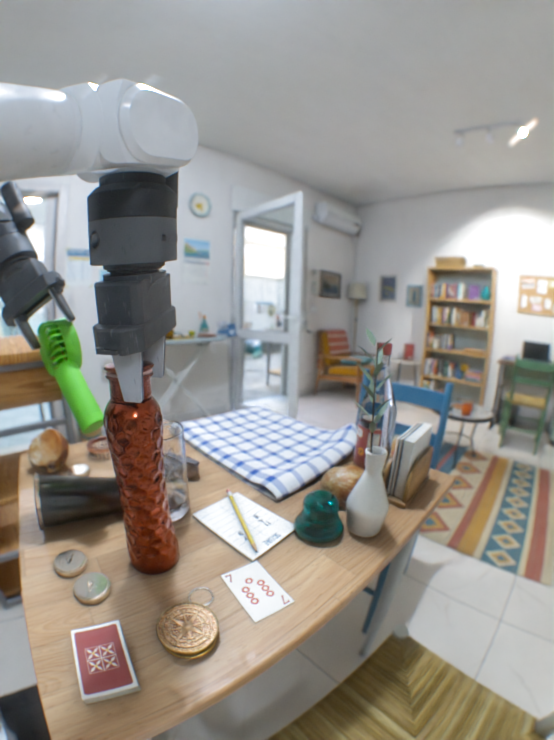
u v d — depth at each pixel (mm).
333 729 297
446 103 1542
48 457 551
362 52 1223
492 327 2906
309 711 334
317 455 669
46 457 551
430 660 403
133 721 155
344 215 3777
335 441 745
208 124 2159
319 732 293
